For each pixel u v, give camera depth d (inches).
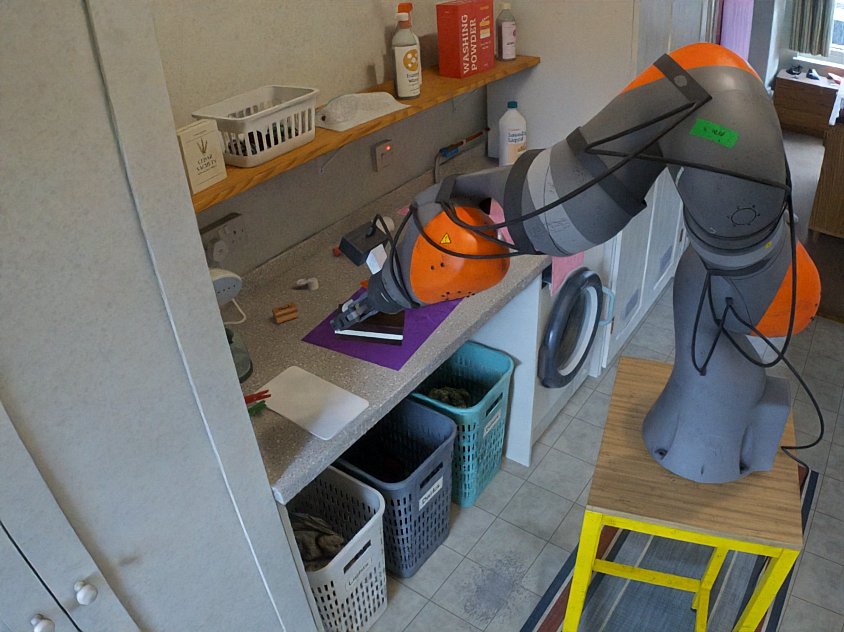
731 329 38.89
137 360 34.08
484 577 77.76
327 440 50.38
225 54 58.65
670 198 113.77
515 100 93.72
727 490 42.53
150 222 31.97
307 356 59.85
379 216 38.19
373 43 74.56
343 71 72.09
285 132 56.25
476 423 77.90
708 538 40.47
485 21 77.17
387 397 54.32
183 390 37.38
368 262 40.03
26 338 28.27
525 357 82.86
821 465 86.88
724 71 24.18
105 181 29.48
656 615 70.52
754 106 23.32
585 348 96.97
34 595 31.44
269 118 53.94
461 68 76.56
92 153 28.46
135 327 33.39
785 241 32.27
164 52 53.35
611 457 46.34
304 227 74.82
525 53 88.84
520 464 93.53
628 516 42.00
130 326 33.11
